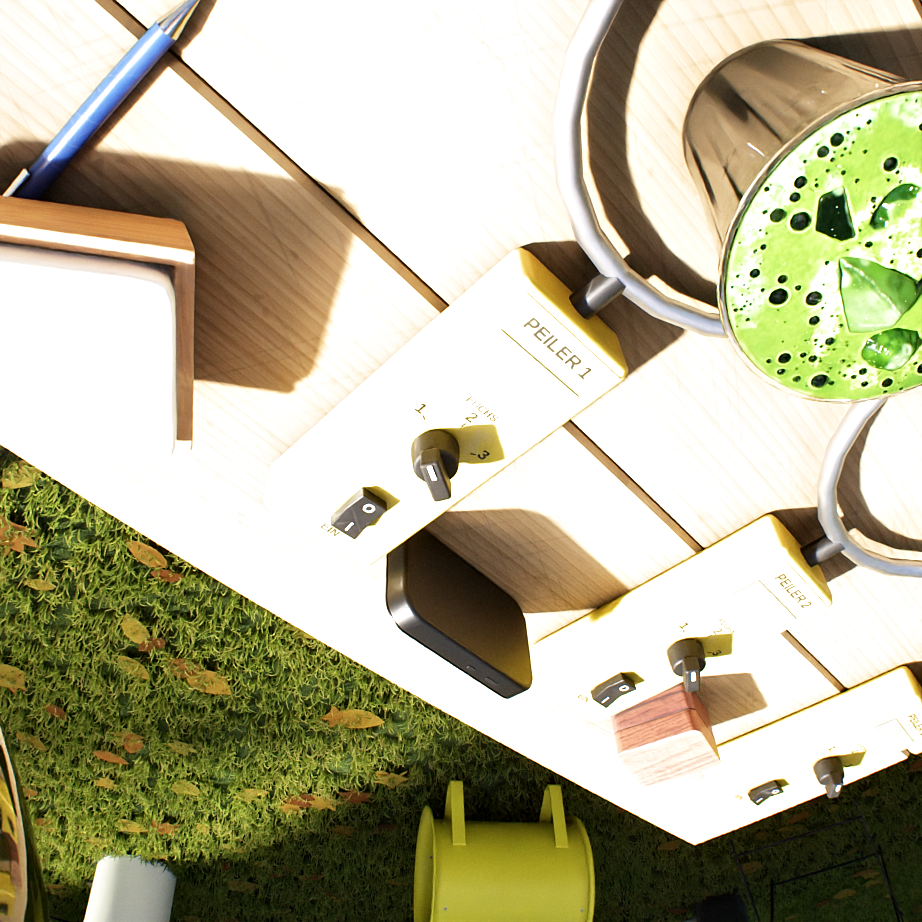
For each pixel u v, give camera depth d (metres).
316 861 2.487
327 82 0.277
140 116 0.281
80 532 1.497
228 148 0.291
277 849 2.397
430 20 0.264
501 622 0.431
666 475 0.402
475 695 0.522
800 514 0.423
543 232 0.317
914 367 0.233
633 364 0.358
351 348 0.349
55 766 2.070
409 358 0.332
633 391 0.368
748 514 0.422
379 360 0.354
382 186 0.303
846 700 0.531
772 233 0.206
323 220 0.311
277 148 0.296
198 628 1.684
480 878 1.904
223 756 2.003
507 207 0.309
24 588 1.596
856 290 0.213
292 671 1.775
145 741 1.946
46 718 1.904
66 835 2.314
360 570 0.441
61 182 0.296
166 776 2.111
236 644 1.701
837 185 0.197
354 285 0.330
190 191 0.301
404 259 0.324
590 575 0.449
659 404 0.373
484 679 0.406
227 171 0.296
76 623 1.629
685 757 0.509
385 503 0.365
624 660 0.450
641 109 0.285
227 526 0.417
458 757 2.029
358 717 1.870
